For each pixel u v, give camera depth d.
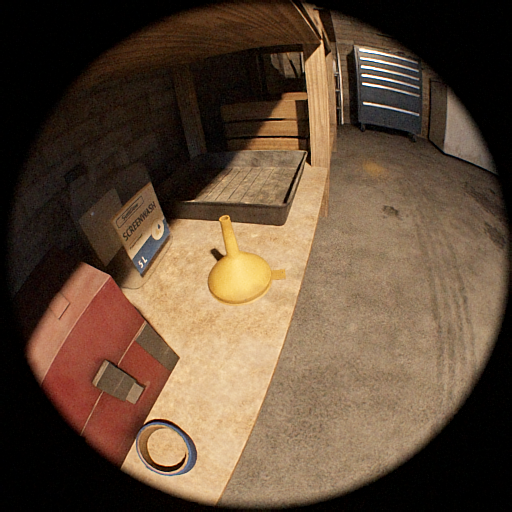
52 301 0.176
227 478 0.185
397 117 1.594
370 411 0.385
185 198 0.714
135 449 0.208
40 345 0.135
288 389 0.469
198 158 0.842
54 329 0.151
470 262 0.622
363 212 0.922
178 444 0.225
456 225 0.790
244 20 0.227
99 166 0.530
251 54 1.128
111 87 0.453
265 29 0.300
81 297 0.180
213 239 0.545
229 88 1.107
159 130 0.731
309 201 0.617
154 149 0.737
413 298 0.583
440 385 0.366
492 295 0.486
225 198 0.674
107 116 0.491
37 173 0.327
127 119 0.572
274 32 0.329
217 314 0.392
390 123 1.672
